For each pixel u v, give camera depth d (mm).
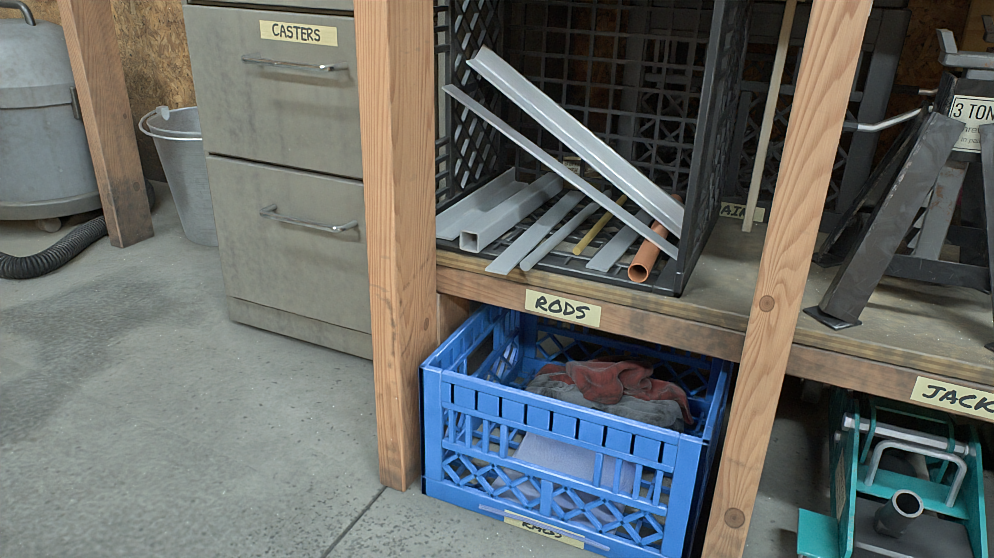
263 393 1075
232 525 829
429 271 828
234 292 1207
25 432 973
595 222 942
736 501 687
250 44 996
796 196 558
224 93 1050
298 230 1091
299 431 993
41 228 1622
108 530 816
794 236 570
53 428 983
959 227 760
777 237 576
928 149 654
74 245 1494
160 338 1214
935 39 1122
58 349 1172
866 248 680
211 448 954
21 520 827
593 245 859
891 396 677
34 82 1479
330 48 943
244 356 1170
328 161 1016
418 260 798
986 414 646
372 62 673
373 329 803
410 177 745
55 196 1581
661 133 1268
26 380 1087
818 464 962
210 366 1139
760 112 1208
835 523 783
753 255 853
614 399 959
